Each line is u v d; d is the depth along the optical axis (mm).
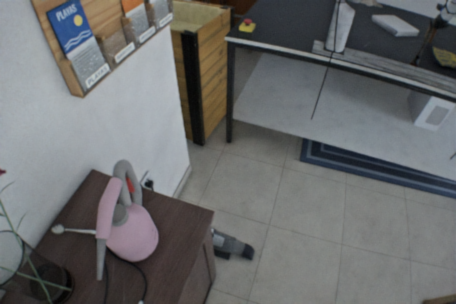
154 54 952
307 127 1716
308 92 1983
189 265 582
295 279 1271
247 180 1698
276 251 1377
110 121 806
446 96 1070
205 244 729
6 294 491
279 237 1434
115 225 500
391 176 1717
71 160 672
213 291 1228
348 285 1238
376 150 1587
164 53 1022
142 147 1051
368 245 1387
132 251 527
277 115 1790
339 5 984
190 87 1471
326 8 1674
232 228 1469
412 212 1524
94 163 775
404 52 1282
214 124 1929
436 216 1495
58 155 620
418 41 1412
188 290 698
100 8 604
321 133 1680
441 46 1402
